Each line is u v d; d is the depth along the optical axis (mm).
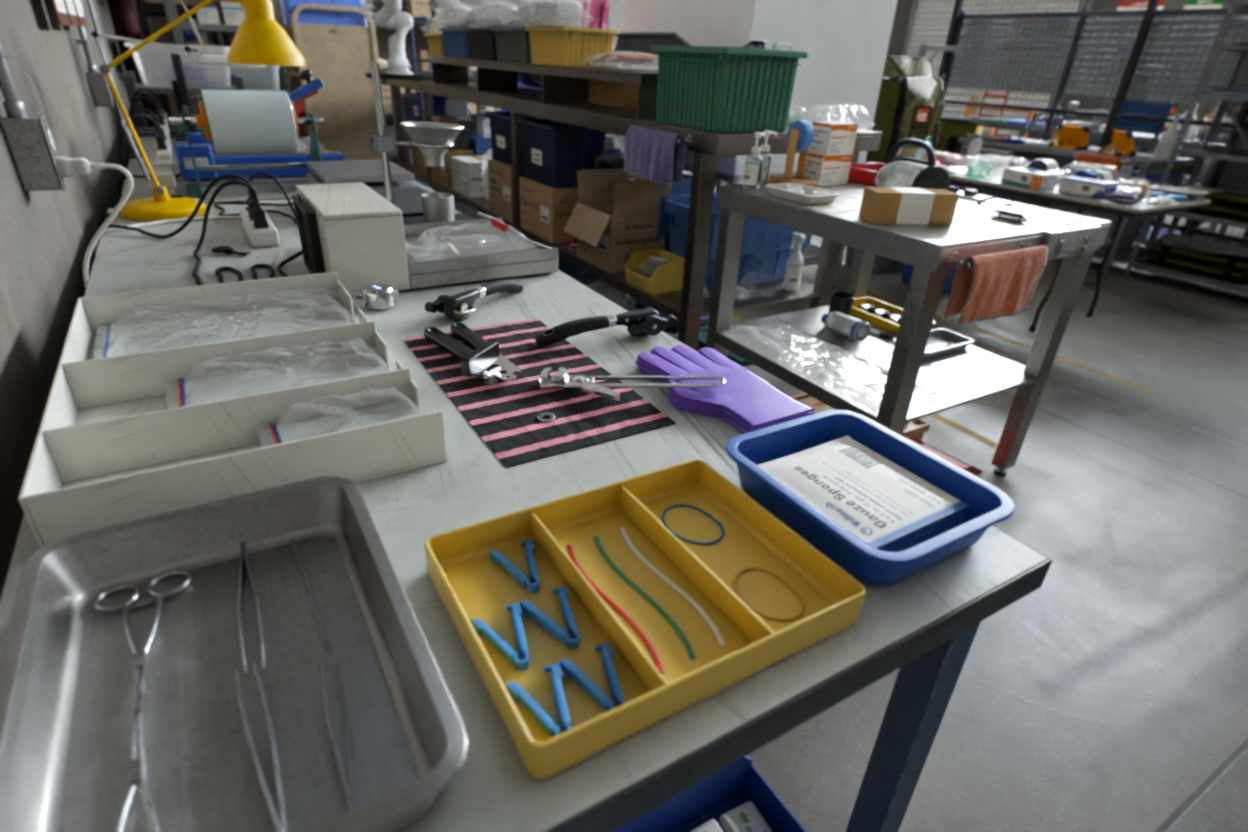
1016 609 1831
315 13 5294
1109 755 1448
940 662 633
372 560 491
